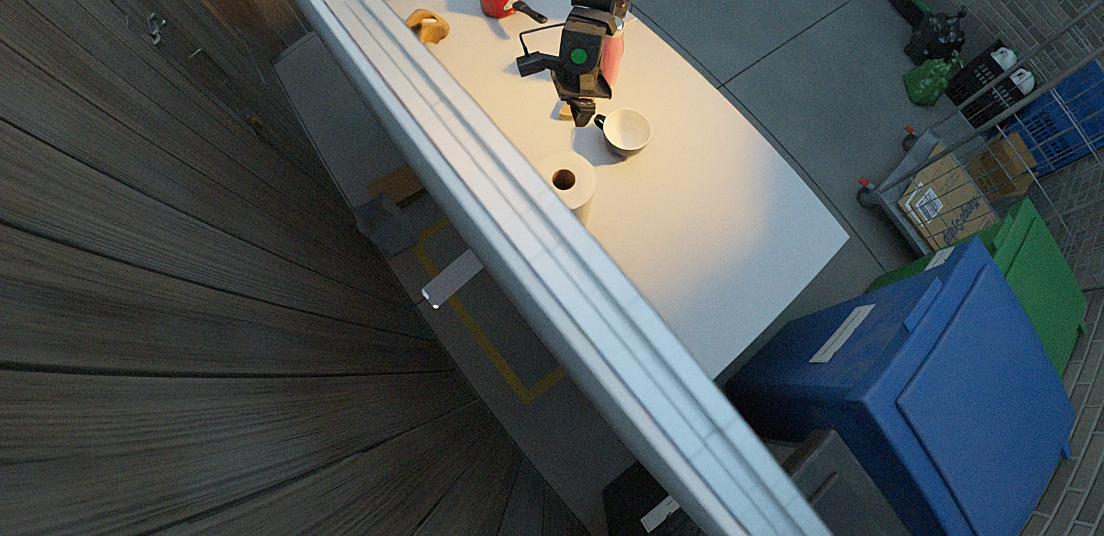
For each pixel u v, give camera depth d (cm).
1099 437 61.3
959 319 70.7
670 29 212.7
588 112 65.9
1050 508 62.1
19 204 21.9
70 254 26.3
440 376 134.1
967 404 66.1
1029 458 62.0
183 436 29.1
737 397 152.5
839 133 198.1
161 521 21.5
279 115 154.0
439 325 173.5
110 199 35.5
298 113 200.1
